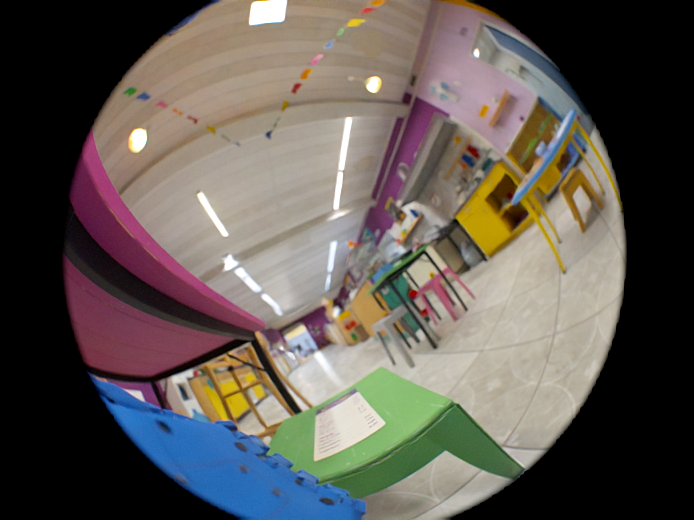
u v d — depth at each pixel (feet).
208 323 0.777
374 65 5.371
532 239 3.507
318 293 34.232
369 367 5.944
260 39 2.298
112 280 0.167
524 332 1.494
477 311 3.699
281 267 17.389
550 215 2.915
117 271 0.201
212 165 5.830
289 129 6.856
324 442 0.483
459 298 4.458
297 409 1.260
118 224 0.174
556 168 2.495
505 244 5.841
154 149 3.084
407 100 7.798
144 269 0.331
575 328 0.496
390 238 28.595
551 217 2.778
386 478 0.223
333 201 13.811
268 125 5.486
